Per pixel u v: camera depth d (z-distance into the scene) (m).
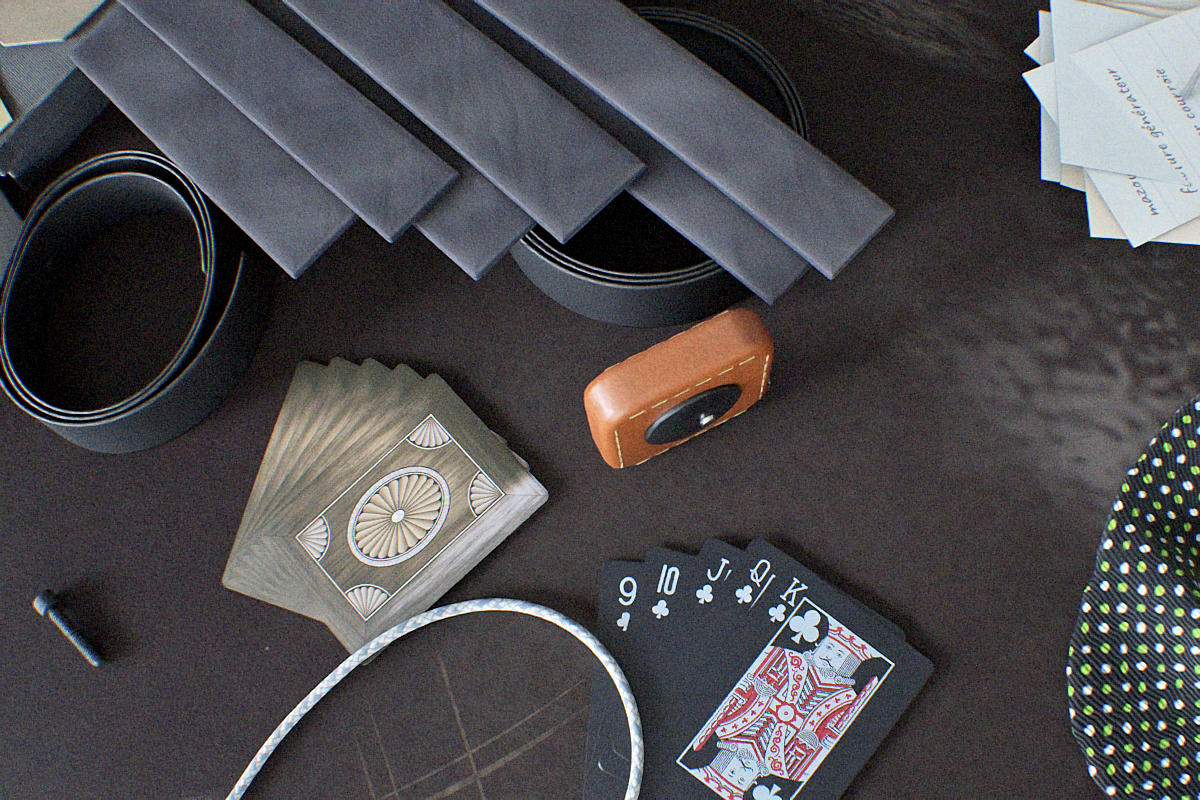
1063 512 0.429
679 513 0.430
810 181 0.408
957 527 0.428
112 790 0.401
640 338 0.449
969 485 0.432
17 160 0.450
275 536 0.425
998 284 0.454
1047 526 0.427
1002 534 0.427
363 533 0.426
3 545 0.427
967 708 0.409
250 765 0.401
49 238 0.437
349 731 0.409
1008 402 0.441
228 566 0.424
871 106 0.476
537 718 0.410
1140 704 0.404
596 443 0.421
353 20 0.430
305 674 0.414
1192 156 0.438
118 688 0.412
